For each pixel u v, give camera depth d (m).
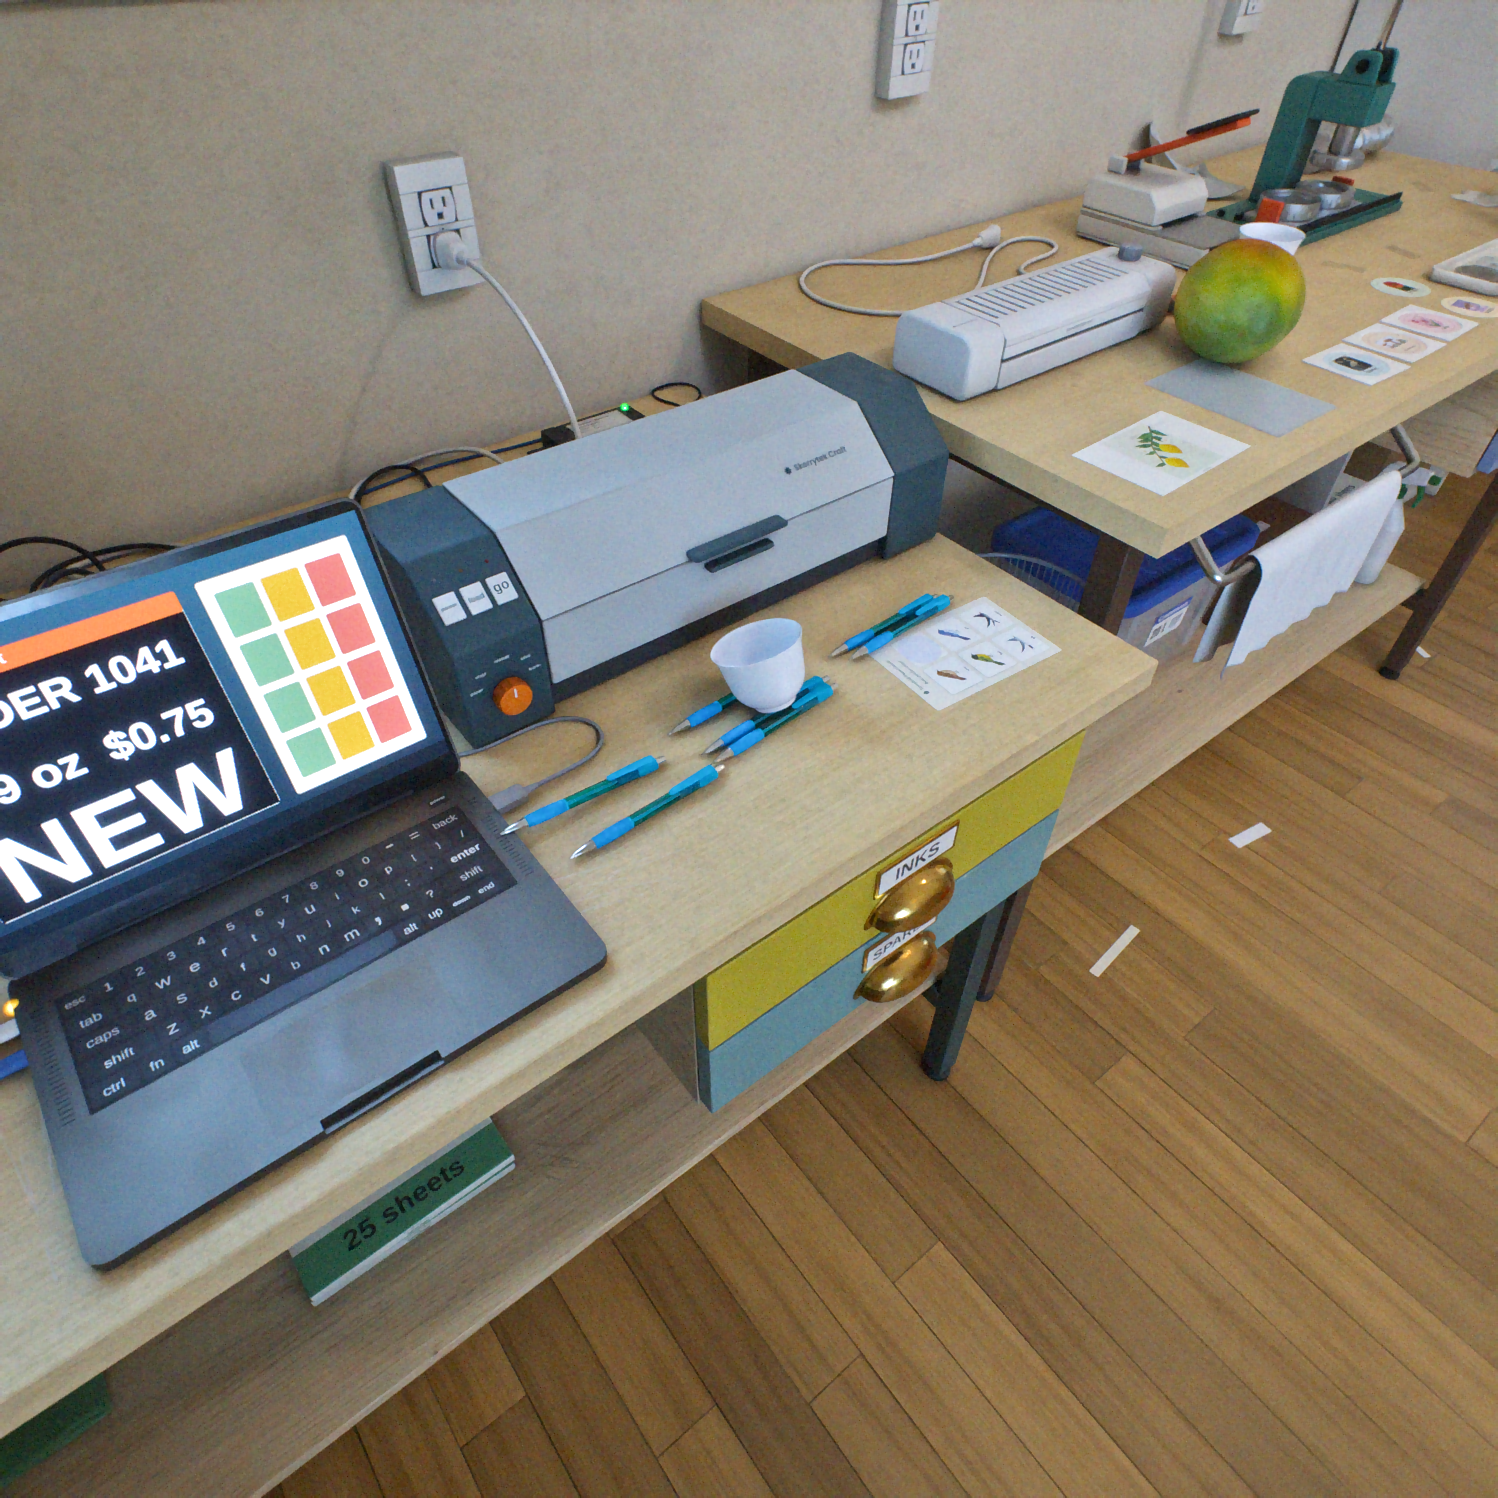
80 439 0.920
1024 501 2.008
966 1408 1.139
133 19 0.786
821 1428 1.123
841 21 1.164
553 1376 1.157
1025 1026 1.492
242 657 0.644
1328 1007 1.522
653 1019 0.842
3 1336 0.492
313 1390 0.963
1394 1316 1.215
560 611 0.761
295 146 0.897
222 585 0.625
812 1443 1.113
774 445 0.874
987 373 1.021
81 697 0.599
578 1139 1.142
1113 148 1.582
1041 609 0.940
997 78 1.356
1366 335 1.169
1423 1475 1.102
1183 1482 1.093
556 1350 1.176
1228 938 1.612
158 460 0.970
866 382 0.951
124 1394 0.961
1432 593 1.955
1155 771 1.587
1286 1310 1.217
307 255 0.951
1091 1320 1.206
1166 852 1.743
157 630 0.611
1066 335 1.069
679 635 0.878
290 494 1.068
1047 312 1.043
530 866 0.694
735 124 1.151
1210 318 1.040
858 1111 1.392
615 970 0.645
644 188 1.125
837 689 0.846
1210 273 1.046
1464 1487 1.095
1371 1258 1.262
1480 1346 1.193
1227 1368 1.171
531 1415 1.130
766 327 1.178
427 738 0.737
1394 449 1.503
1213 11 1.551
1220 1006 1.521
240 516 1.048
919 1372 1.164
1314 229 1.405
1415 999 1.534
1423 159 1.735
